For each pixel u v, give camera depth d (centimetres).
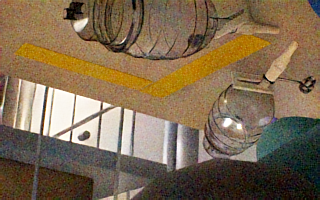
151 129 74.7
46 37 33.9
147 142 74.8
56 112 102.3
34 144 49.7
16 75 39.3
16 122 119.1
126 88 40.5
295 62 35.2
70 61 36.7
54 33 33.4
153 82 39.3
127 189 60.7
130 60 36.2
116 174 52.0
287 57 33.2
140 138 76.5
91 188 56.3
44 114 49.4
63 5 30.3
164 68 37.1
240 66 36.2
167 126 59.4
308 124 10.1
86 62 36.8
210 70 36.9
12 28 33.0
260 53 34.4
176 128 59.1
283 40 32.7
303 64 35.4
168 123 59.5
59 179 54.5
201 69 36.8
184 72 37.4
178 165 56.2
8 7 30.8
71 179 55.2
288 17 30.2
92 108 90.6
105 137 84.6
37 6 30.5
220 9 29.9
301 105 41.7
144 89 40.4
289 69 36.2
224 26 28.5
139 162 55.3
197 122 46.2
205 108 43.3
